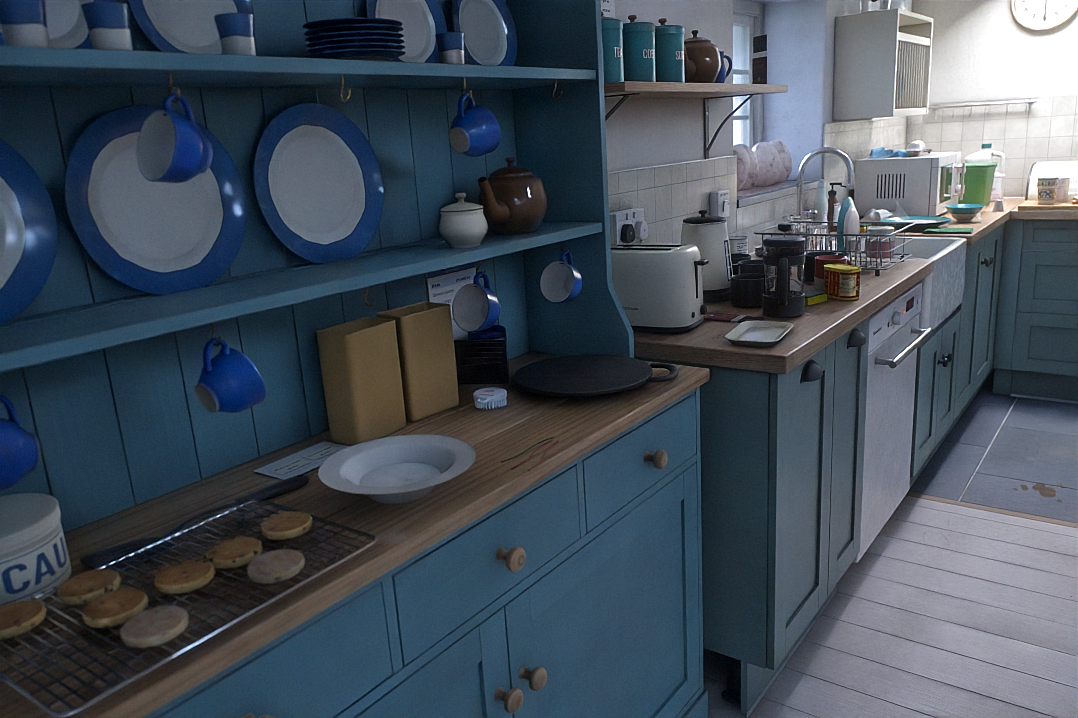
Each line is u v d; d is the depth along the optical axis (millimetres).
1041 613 2327
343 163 1470
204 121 1266
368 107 1515
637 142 2333
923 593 2461
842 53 3505
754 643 1931
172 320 1026
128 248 1175
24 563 966
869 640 2257
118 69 950
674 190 2518
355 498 1220
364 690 1068
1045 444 3478
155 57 974
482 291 1538
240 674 913
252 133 1332
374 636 1072
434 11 1592
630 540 1595
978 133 4351
